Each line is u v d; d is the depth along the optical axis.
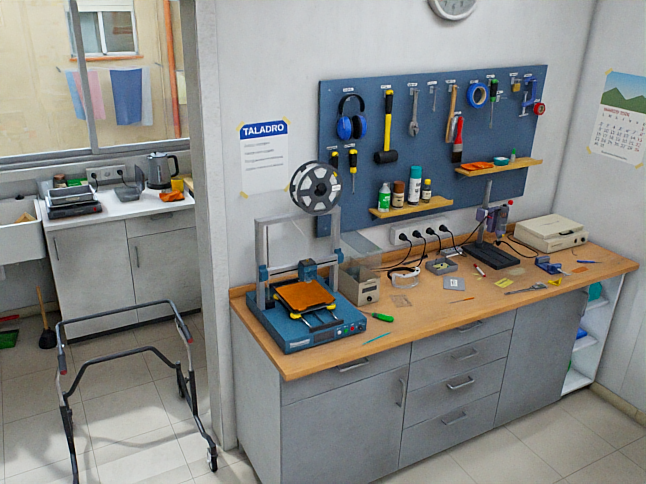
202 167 2.205
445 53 2.507
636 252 2.871
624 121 2.798
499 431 2.964
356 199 2.555
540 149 3.046
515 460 2.784
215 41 2.010
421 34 2.410
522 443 2.888
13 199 3.544
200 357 3.514
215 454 2.614
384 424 2.435
